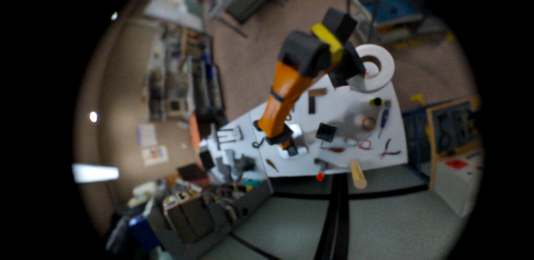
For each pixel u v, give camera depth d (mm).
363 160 518
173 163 1662
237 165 847
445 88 438
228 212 608
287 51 152
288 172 798
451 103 179
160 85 1447
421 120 456
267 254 391
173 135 1755
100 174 304
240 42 1755
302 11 1059
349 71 229
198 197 496
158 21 1198
